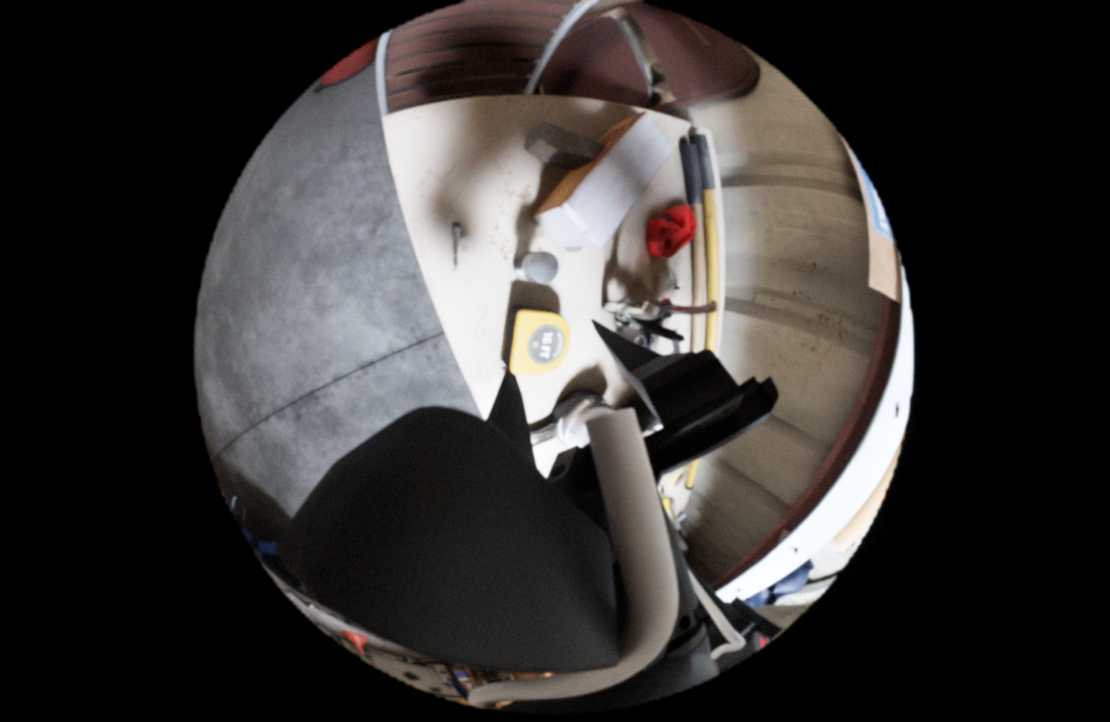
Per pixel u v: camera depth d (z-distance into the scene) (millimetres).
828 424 367
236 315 482
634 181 227
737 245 468
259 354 595
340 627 290
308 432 789
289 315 645
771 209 357
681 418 76
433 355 990
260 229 458
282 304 617
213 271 297
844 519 127
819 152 183
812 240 304
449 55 286
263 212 438
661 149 228
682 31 176
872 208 58
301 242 594
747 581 320
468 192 221
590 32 334
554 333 278
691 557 1124
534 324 263
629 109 259
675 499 821
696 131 324
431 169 196
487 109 193
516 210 250
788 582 264
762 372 525
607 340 129
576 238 244
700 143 305
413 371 969
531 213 259
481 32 238
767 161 318
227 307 435
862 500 102
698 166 315
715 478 801
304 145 430
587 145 208
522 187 244
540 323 266
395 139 166
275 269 560
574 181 217
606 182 214
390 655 433
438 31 190
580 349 354
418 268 855
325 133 464
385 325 859
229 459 481
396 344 902
